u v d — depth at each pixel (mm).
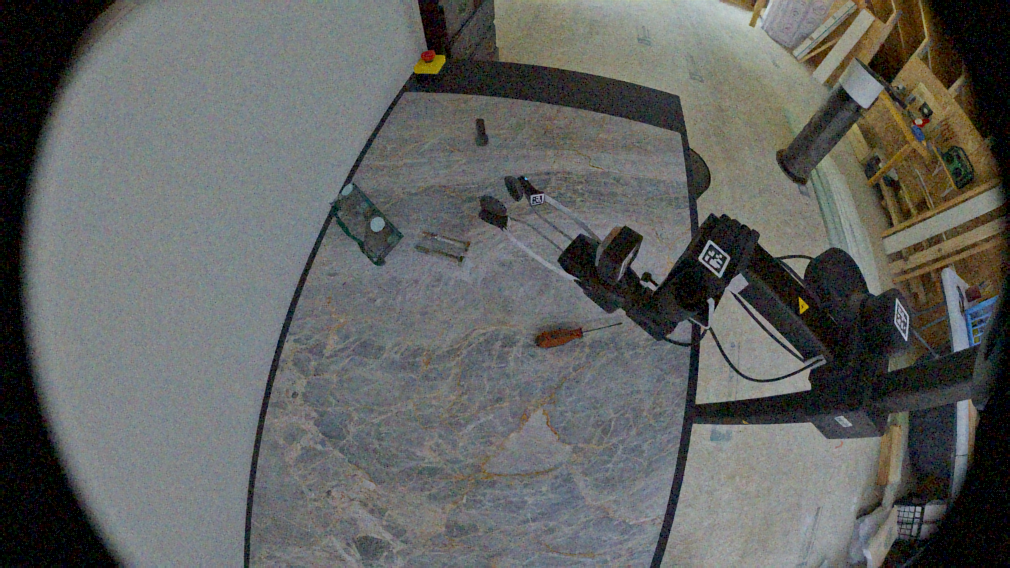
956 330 498
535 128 717
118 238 180
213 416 348
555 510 424
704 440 1107
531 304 557
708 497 1004
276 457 436
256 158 396
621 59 2069
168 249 263
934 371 118
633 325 541
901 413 958
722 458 1068
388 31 632
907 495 710
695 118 1825
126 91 140
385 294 563
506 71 814
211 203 327
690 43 2287
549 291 566
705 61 2165
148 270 232
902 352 185
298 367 507
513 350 527
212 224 337
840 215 1545
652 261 587
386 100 741
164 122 210
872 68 2503
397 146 701
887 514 621
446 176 662
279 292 518
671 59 2123
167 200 248
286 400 481
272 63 356
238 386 414
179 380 285
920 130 1025
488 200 430
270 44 333
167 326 268
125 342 195
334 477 433
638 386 500
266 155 417
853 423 206
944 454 539
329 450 452
